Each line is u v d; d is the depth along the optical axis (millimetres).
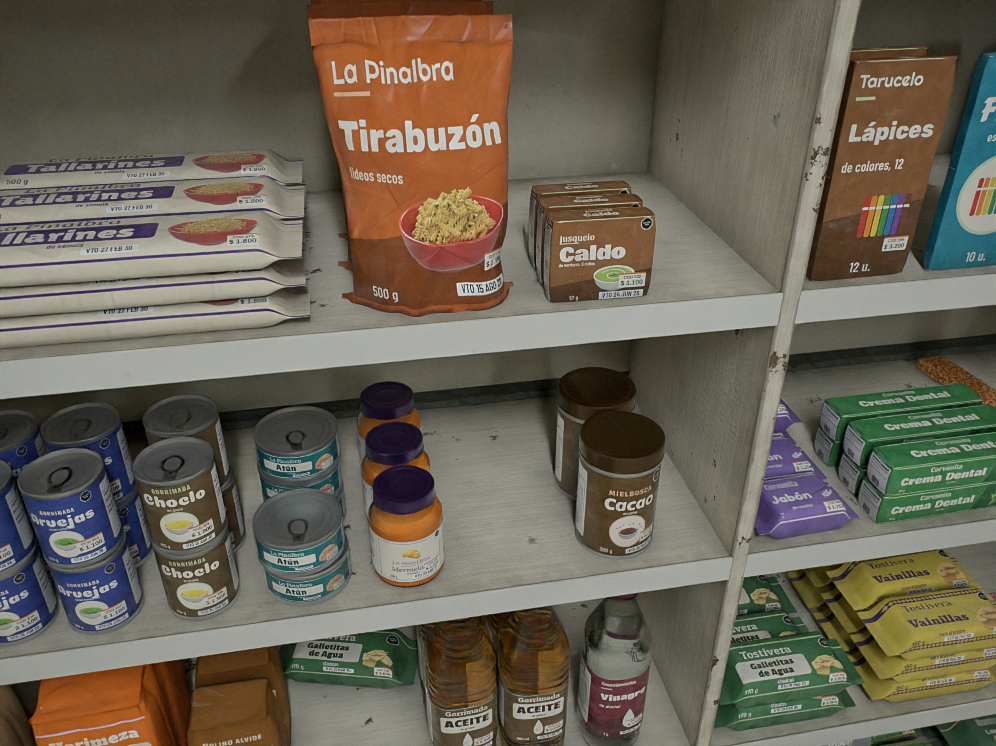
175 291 650
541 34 917
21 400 1016
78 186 762
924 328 1222
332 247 819
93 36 837
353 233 680
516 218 884
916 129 698
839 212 723
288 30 868
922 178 723
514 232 852
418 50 621
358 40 622
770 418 802
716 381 882
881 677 1083
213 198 716
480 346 703
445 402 1130
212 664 970
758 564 902
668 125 940
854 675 1085
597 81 954
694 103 868
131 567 806
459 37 632
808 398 1150
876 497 926
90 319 649
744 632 1163
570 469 953
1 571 750
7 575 755
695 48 853
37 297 632
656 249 816
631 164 1011
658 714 1104
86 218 694
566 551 898
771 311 741
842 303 751
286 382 1071
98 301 642
